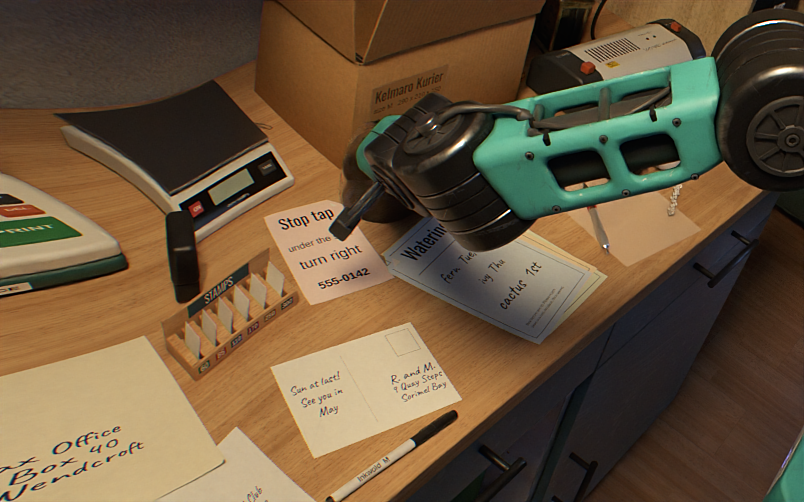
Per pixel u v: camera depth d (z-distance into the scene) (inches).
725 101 18.54
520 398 29.51
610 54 45.94
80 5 26.99
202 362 22.11
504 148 18.85
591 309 33.48
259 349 24.74
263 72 32.92
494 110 19.47
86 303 22.32
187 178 26.16
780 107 18.42
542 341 31.02
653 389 58.47
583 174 20.01
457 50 35.11
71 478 18.86
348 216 25.20
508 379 28.96
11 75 27.17
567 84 42.80
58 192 24.95
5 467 18.88
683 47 51.45
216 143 28.32
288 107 32.98
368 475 23.37
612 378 44.01
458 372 28.23
